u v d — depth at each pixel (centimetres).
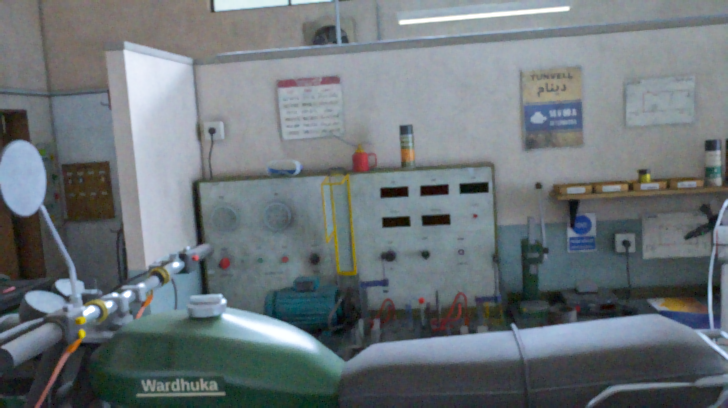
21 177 87.0
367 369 110.3
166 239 278.9
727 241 236.6
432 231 298.7
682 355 100.2
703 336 116.6
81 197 589.6
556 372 102.4
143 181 260.4
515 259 312.3
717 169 285.0
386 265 302.8
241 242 309.2
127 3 568.3
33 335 88.6
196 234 312.7
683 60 294.5
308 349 114.9
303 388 109.0
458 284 300.1
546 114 303.0
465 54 304.6
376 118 312.4
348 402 110.1
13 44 539.6
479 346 112.2
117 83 251.9
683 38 293.5
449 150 310.3
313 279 290.3
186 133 306.9
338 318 292.8
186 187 303.5
